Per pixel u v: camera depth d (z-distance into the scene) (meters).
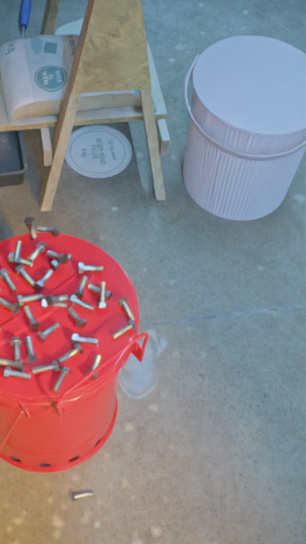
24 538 1.513
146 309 1.812
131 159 2.049
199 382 1.726
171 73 2.235
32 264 1.368
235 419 1.687
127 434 1.646
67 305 1.334
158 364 1.740
